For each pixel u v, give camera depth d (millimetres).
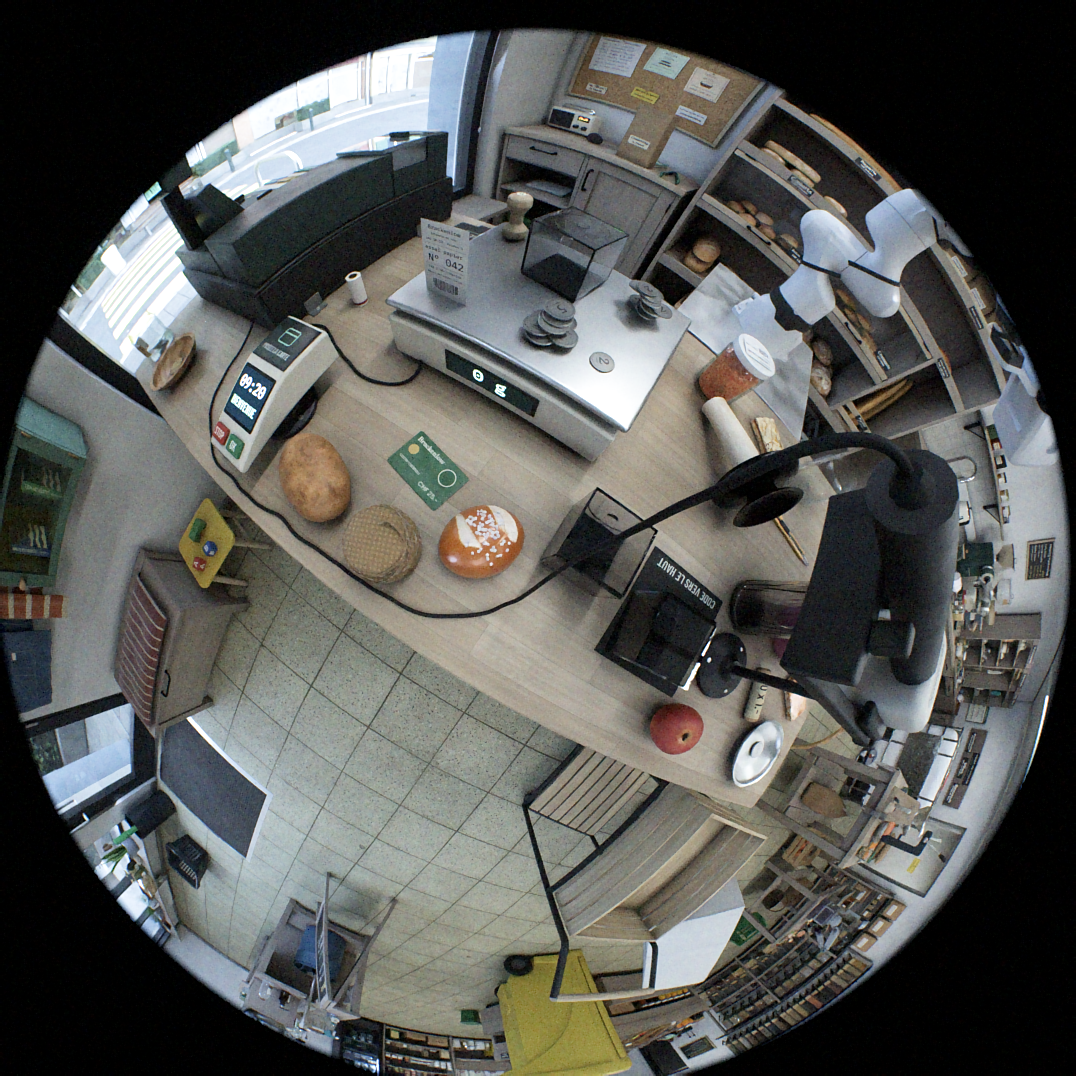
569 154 588
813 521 455
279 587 1098
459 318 259
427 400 347
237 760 967
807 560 444
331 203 181
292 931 695
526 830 1207
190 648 741
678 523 394
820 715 1600
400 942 976
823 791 1117
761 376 317
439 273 227
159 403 258
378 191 215
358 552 262
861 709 109
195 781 859
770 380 516
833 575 98
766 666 413
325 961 391
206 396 284
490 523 301
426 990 888
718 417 375
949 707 1342
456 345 279
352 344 333
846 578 90
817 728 1592
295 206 144
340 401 327
